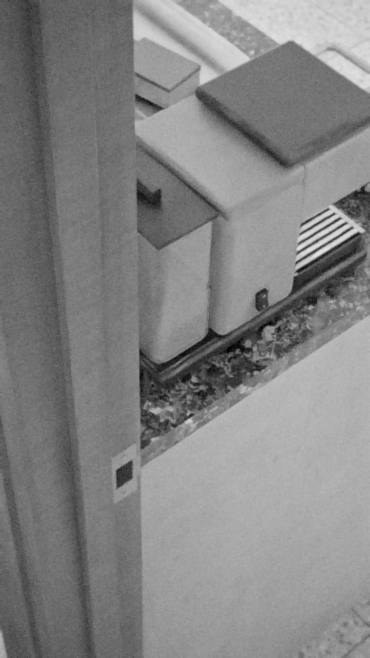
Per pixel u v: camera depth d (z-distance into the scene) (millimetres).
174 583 1405
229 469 1303
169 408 1168
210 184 1071
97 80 648
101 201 718
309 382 1299
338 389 1367
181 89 1471
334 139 1104
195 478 1258
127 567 1084
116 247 758
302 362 1254
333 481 1552
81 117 640
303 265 1237
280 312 1238
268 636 1793
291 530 1563
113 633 1128
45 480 884
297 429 1360
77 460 880
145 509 1223
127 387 879
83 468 886
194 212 1056
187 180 1084
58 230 691
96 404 840
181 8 1609
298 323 1244
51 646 1082
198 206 1061
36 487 882
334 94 1134
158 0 1622
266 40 1571
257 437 1299
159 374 1159
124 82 664
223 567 1481
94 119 648
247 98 1128
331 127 1102
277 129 1099
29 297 730
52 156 646
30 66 608
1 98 609
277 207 1100
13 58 597
